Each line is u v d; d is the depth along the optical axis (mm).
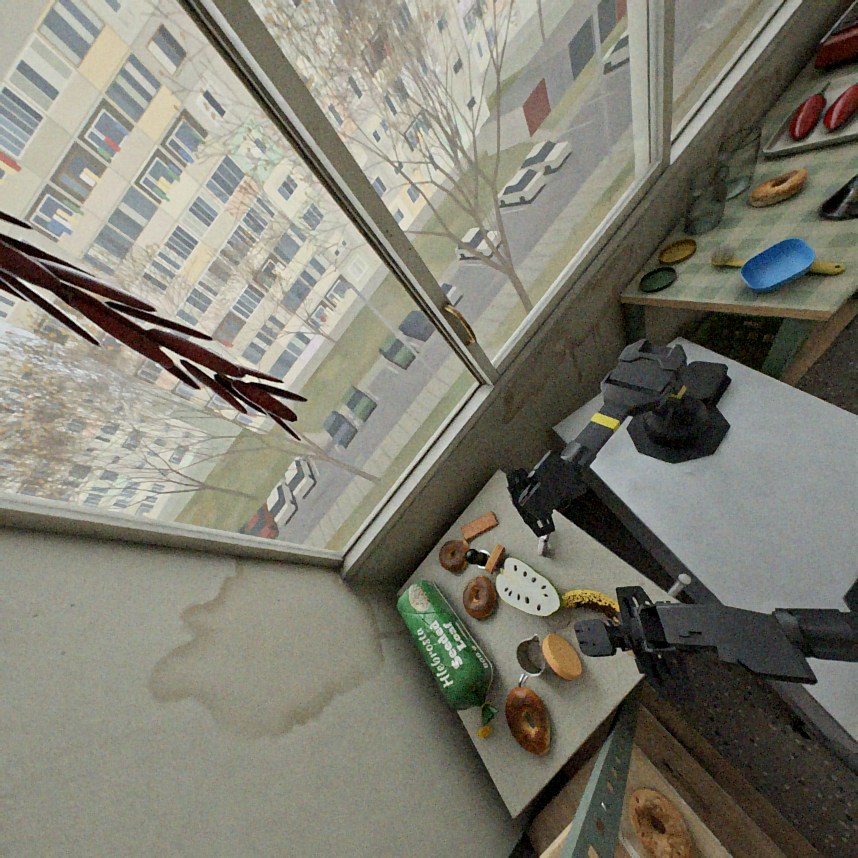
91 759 320
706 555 643
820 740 741
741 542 620
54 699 337
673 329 1261
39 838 266
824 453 603
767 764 870
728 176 854
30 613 382
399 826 455
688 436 707
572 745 551
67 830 278
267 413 451
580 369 1009
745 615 318
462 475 931
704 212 851
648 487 762
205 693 433
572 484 559
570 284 800
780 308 643
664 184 801
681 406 641
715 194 854
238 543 673
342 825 411
